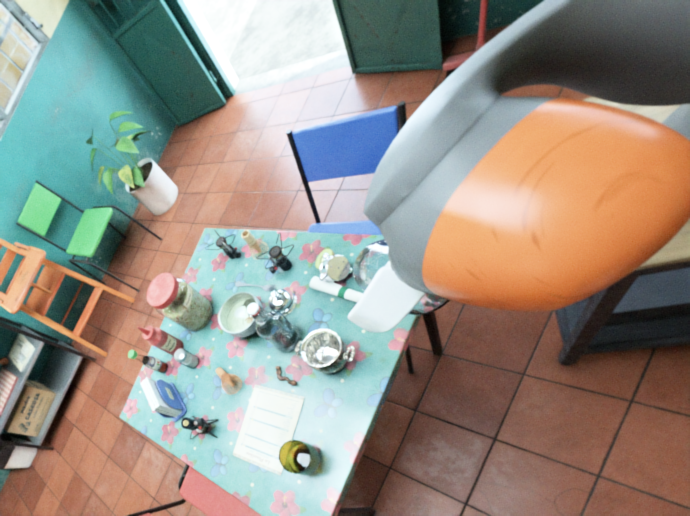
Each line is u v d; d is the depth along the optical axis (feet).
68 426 9.100
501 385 4.198
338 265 3.044
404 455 4.566
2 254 8.318
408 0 5.295
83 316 8.301
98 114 8.833
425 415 4.560
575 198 0.618
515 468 3.912
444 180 0.752
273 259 3.708
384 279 1.367
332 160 3.837
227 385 3.535
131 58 8.649
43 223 8.461
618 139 0.605
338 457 2.752
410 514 4.344
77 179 8.959
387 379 2.711
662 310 3.132
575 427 3.734
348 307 3.067
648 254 0.623
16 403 8.552
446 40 5.978
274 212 7.118
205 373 3.793
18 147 7.894
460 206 0.730
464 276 0.779
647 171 0.584
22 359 8.275
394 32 5.812
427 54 5.817
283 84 8.112
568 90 4.701
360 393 2.797
